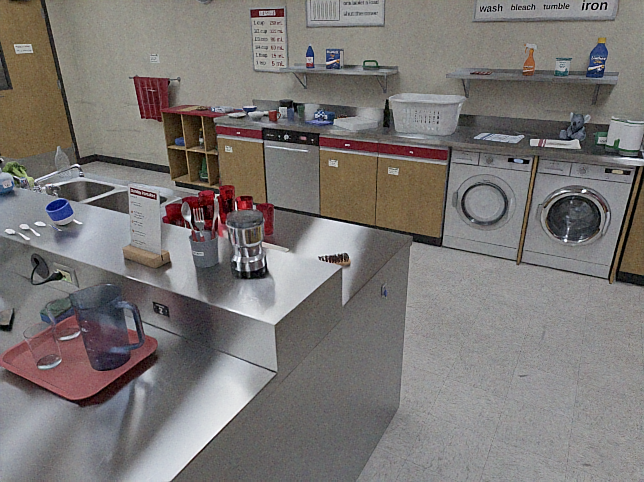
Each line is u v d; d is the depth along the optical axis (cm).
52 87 615.8
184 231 171.4
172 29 538.6
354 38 439.8
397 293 199.2
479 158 375.5
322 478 165.1
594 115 369.1
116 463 98.1
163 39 550.1
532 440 218.1
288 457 138.4
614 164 323.0
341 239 199.6
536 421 228.5
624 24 340.1
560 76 353.9
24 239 166.6
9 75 569.1
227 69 521.5
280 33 473.5
